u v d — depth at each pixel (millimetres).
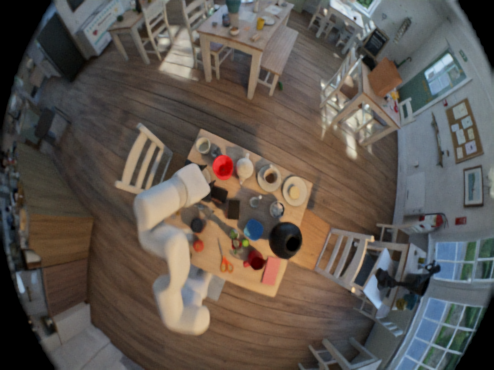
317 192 1819
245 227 897
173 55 1829
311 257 1240
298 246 700
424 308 930
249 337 1452
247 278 872
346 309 1656
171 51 1837
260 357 1414
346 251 1036
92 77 1568
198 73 1832
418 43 1397
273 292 879
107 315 1145
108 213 1409
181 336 1330
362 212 1886
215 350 1360
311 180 1829
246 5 1241
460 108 689
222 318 1455
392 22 1518
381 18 1642
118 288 1283
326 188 1845
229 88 1855
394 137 2252
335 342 1556
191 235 863
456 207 790
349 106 1558
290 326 1537
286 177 994
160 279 363
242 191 943
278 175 972
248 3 1254
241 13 1200
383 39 1894
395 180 2093
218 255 869
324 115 2004
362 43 2500
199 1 1074
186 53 1860
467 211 579
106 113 1558
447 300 574
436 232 1060
